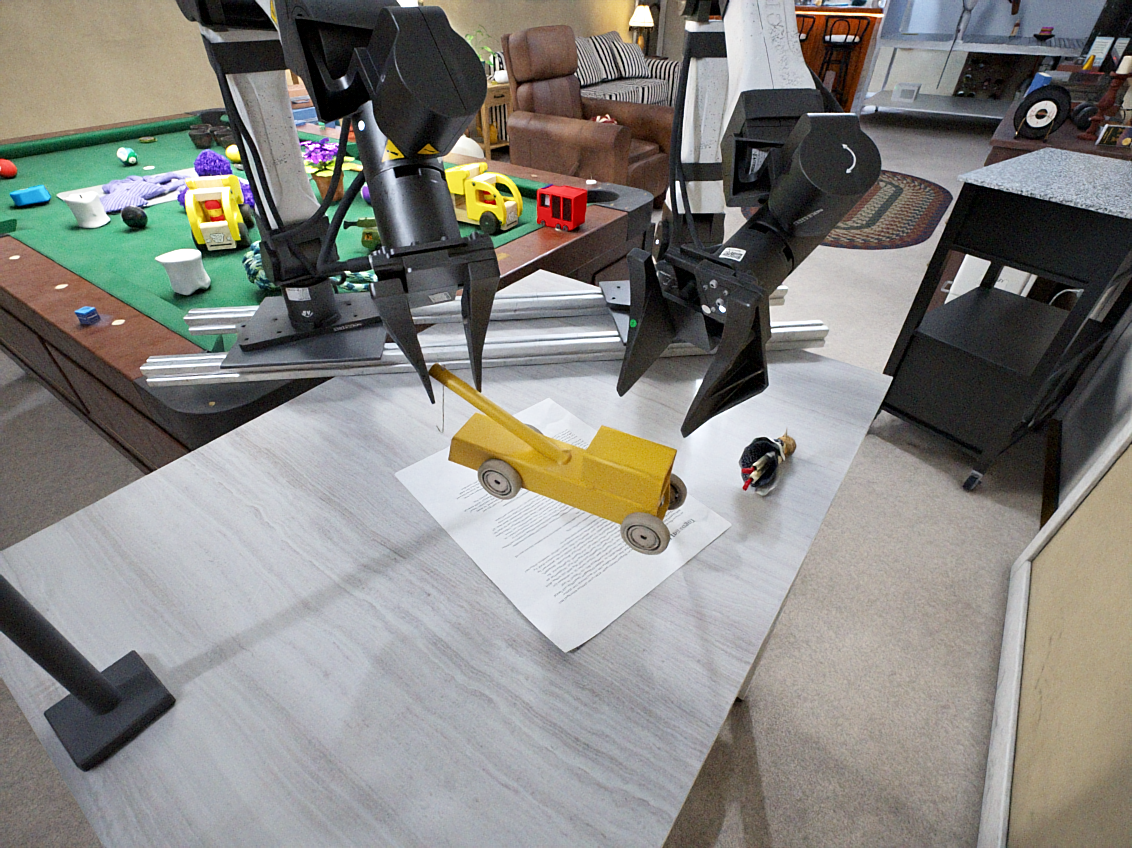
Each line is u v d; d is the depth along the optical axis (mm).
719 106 630
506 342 764
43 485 1812
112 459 1911
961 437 1797
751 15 476
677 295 789
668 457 412
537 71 3472
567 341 762
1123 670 893
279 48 551
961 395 1751
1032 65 6701
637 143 3635
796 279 3086
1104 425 1670
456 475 599
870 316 2749
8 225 1403
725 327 405
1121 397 1639
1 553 516
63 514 1714
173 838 346
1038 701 1115
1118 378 1728
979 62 6953
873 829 1086
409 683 422
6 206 1612
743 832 1081
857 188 375
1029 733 1093
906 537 1657
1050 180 1488
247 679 424
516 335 836
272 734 393
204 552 518
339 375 745
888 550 1619
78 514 554
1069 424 1984
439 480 592
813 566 1573
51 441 1984
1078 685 1000
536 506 563
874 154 381
